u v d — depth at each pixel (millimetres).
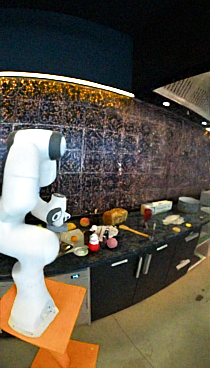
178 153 2010
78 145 1336
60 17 912
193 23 653
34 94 1056
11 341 674
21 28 790
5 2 533
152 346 809
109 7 857
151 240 1143
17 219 392
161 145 1821
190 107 1551
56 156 479
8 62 859
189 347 723
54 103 1156
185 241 1391
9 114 994
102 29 1145
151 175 1824
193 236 1395
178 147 1991
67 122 1247
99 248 1013
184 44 796
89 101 1298
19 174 355
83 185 1435
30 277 372
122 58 1339
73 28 1015
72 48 1082
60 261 826
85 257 897
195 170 2304
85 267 839
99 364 646
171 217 1522
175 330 946
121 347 820
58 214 750
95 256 917
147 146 1713
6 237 348
